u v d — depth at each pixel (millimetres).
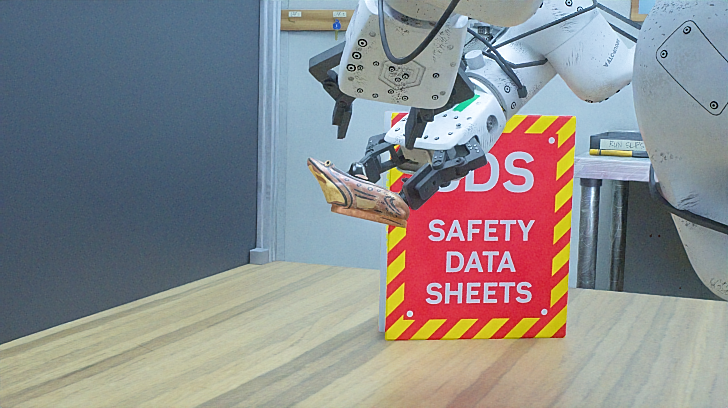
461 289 1489
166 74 1742
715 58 502
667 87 522
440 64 932
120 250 1651
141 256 1707
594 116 2873
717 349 1480
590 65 1156
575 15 1144
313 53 3145
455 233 1478
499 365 1366
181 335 1481
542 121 1481
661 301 1801
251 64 2018
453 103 996
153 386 1236
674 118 526
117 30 1606
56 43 1473
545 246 1502
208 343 1441
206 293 1771
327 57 959
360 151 3122
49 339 1440
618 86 1164
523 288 1504
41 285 1477
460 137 1117
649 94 532
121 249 1653
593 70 1157
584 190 2341
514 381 1295
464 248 1483
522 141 1479
